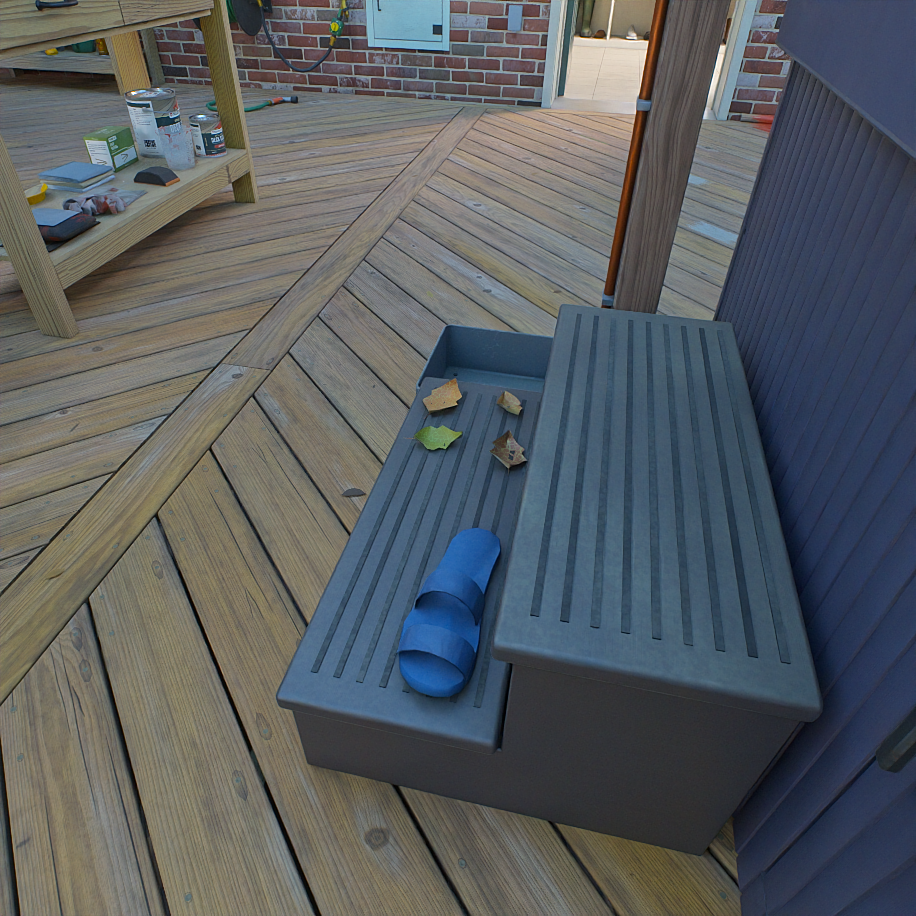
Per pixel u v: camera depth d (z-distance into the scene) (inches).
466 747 27.91
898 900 17.71
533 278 80.33
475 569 33.63
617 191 107.18
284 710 36.11
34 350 65.15
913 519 19.95
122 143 85.34
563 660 22.44
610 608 23.99
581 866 30.58
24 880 29.43
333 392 60.31
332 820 31.74
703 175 115.11
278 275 80.06
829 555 25.40
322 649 30.71
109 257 70.64
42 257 61.86
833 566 24.90
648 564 25.67
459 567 33.71
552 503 28.19
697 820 28.44
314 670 29.85
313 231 91.34
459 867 30.25
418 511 38.06
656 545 26.39
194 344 66.62
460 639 29.04
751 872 28.07
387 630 31.67
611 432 32.29
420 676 28.43
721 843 31.20
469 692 29.20
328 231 91.18
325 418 57.20
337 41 156.22
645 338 39.67
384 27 151.61
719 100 148.16
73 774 33.15
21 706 35.93
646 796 28.05
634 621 23.56
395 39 153.32
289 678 29.57
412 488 39.51
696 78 41.64
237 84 89.64
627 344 39.06
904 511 20.52
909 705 18.65
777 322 36.52
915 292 21.90
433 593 32.42
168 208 79.22
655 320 41.50
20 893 29.04
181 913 28.60
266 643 39.42
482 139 131.18
